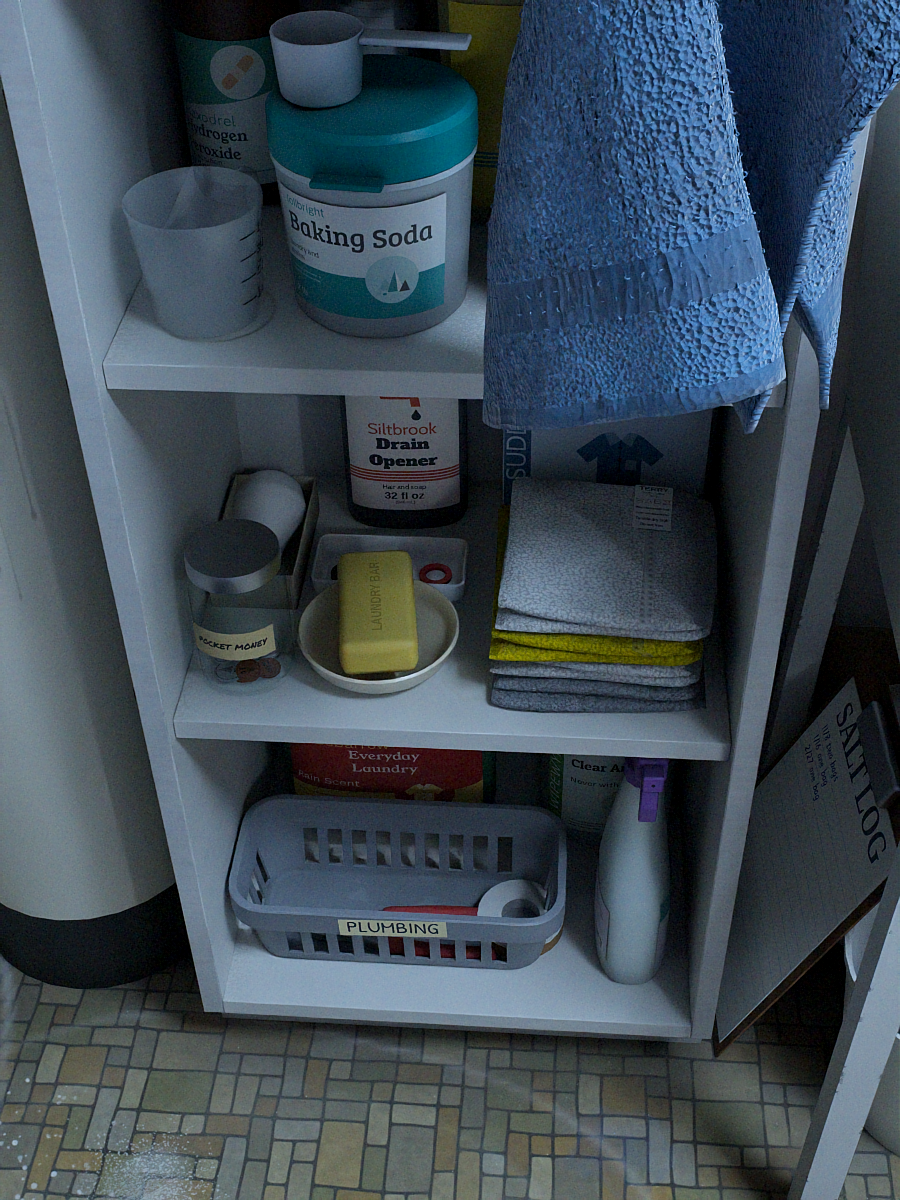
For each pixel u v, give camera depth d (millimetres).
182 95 1001
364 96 854
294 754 1386
